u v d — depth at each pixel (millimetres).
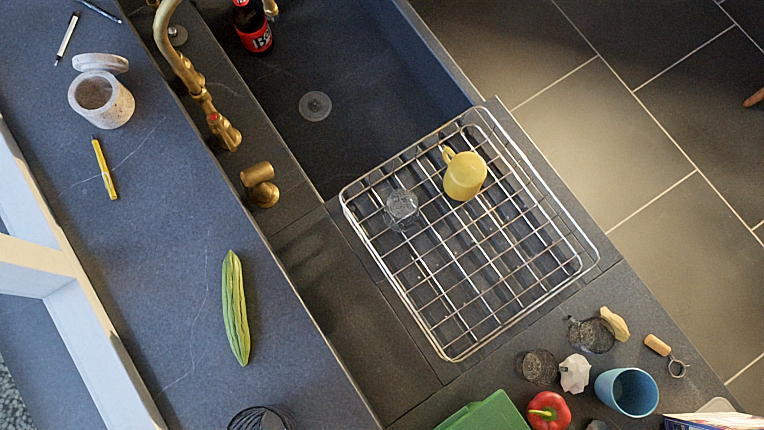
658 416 1022
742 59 2228
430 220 1120
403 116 1448
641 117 2163
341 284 1086
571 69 2217
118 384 823
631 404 985
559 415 959
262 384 855
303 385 854
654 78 2208
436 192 1135
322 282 1087
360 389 1028
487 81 2204
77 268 885
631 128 2151
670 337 1059
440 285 1086
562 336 1060
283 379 857
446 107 1390
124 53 1003
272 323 879
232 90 1195
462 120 1110
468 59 2230
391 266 1103
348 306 1075
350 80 1475
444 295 1086
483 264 1097
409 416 1023
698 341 1942
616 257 1099
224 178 942
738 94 2188
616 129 2150
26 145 958
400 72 1481
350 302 1077
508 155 1155
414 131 1437
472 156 1047
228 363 863
